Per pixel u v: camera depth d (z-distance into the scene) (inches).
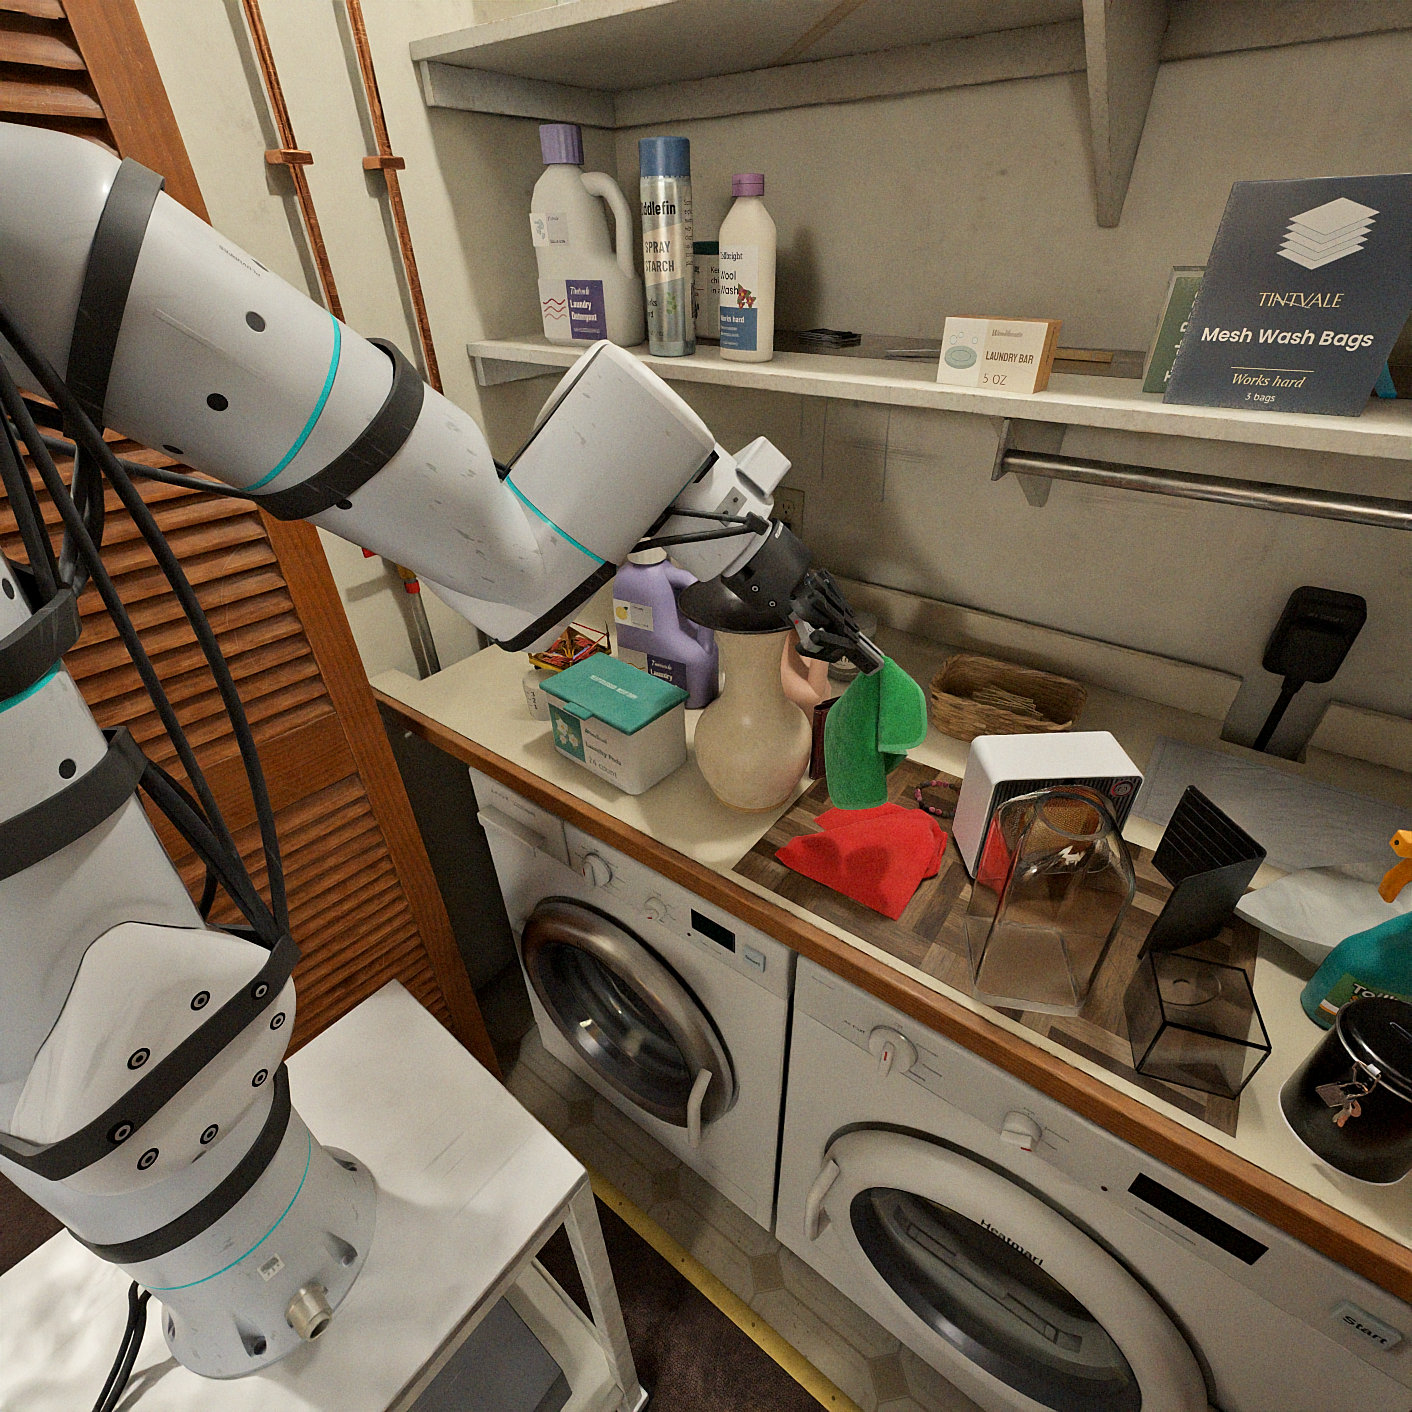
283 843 37.54
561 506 18.47
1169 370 27.79
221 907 36.09
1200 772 38.03
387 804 40.99
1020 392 28.98
